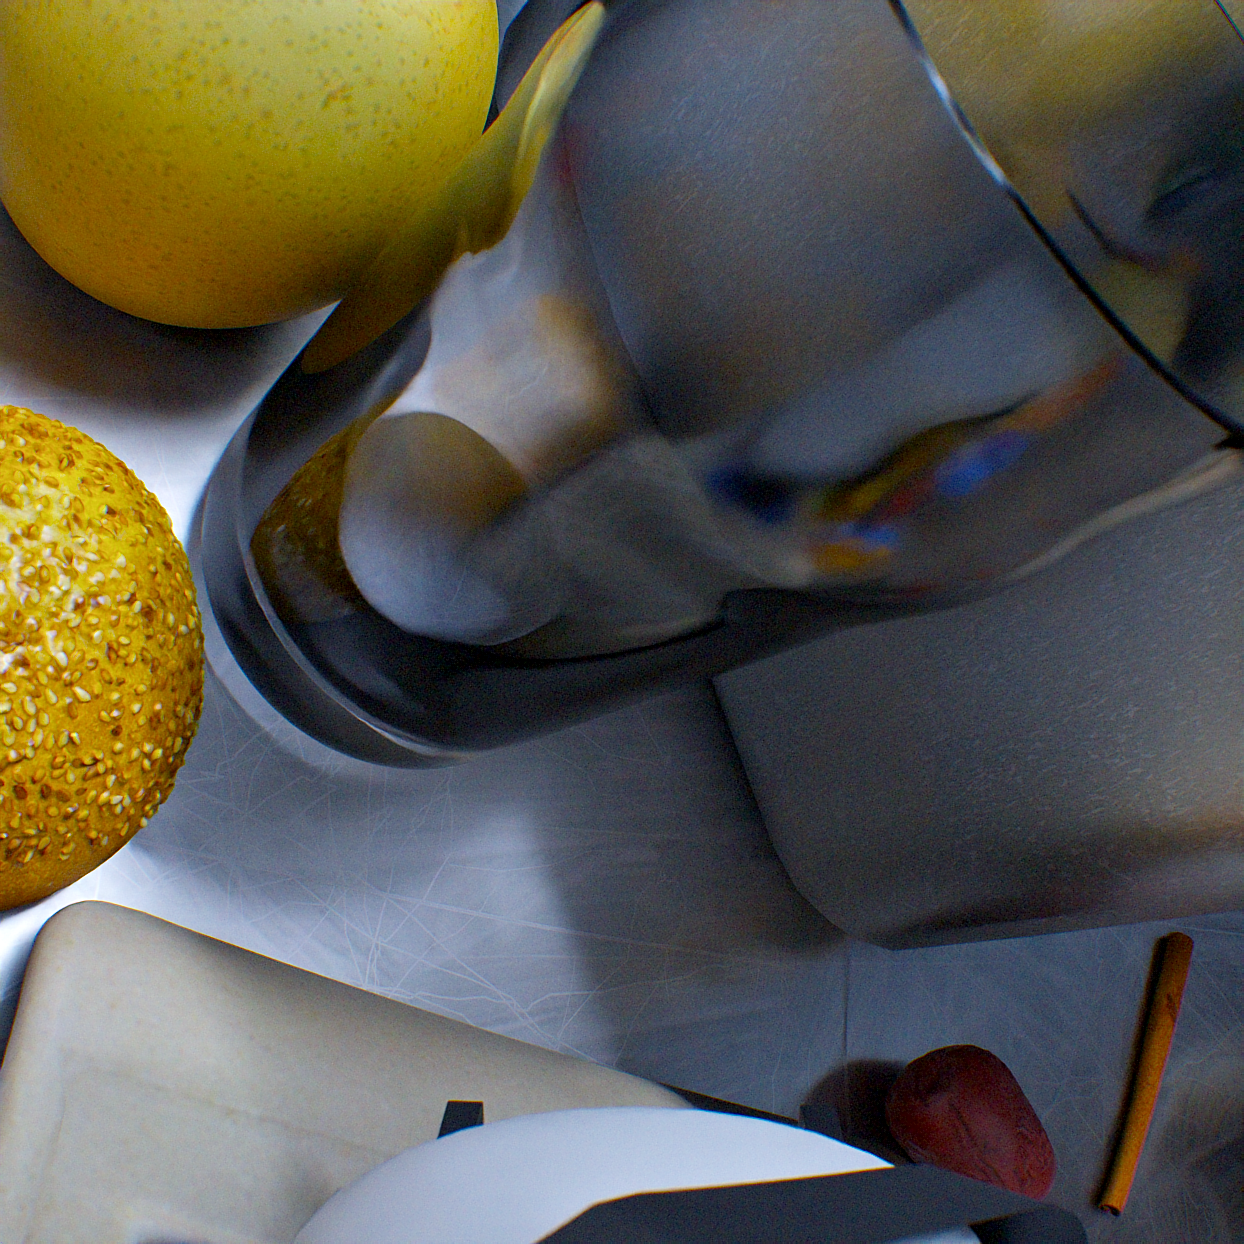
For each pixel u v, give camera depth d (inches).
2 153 7.69
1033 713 8.78
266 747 8.99
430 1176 4.95
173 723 7.55
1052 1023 12.83
